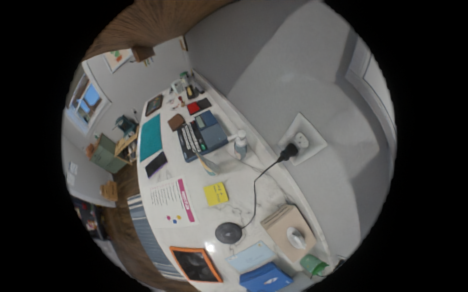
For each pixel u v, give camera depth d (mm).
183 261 142
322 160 123
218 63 308
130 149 1152
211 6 64
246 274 106
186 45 537
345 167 73
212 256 181
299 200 201
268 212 268
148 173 356
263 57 137
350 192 56
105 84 373
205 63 426
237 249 199
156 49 605
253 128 328
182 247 195
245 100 296
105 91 434
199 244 212
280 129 213
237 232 233
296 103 137
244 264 150
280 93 159
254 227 244
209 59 353
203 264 145
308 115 125
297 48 71
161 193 318
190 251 179
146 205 281
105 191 652
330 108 80
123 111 882
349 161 64
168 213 274
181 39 545
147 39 133
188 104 565
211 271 122
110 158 897
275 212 255
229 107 401
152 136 475
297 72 101
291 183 226
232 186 330
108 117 698
